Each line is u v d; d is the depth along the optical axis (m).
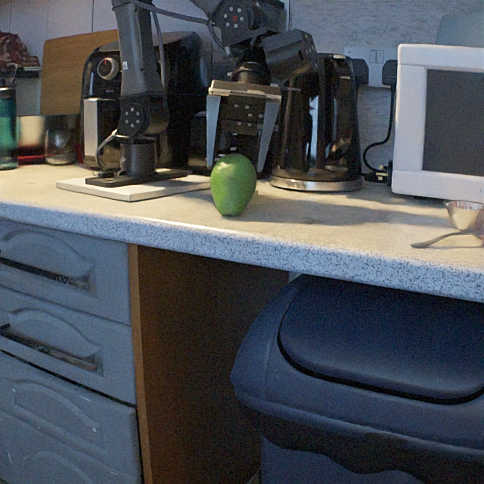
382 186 1.004
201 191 0.896
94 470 0.893
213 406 1.026
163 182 0.904
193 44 1.125
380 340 0.653
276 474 0.772
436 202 0.851
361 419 0.642
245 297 1.091
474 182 0.769
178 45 1.082
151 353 0.812
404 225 0.675
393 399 0.621
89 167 1.213
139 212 0.720
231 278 1.023
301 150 0.893
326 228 0.649
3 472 1.129
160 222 0.676
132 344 0.800
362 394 0.639
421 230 0.650
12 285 0.911
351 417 0.648
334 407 0.657
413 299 0.718
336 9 1.100
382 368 0.632
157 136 1.079
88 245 0.792
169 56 1.061
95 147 1.034
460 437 0.583
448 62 0.747
